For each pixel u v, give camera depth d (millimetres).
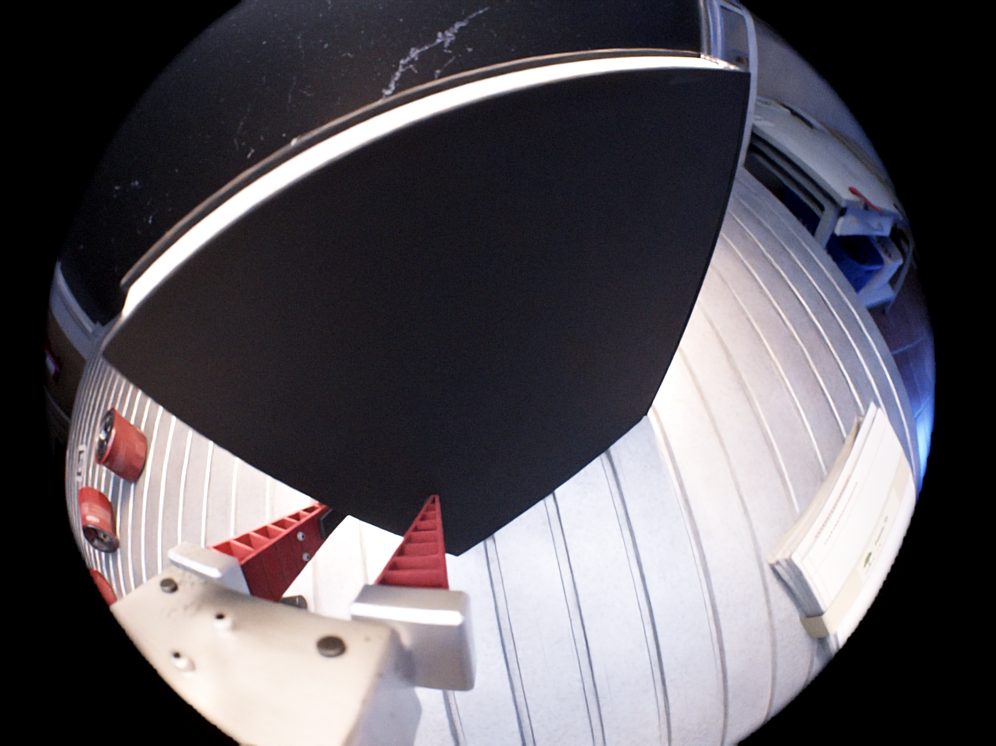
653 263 135
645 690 201
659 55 87
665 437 322
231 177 554
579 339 141
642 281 139
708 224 141
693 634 219
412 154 57
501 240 84
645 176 95
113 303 660
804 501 252
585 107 67
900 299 1227
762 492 270
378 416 102
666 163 96
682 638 220
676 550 264
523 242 88
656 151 89
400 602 70
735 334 363
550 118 65
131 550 310
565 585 276
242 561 83
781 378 330
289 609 60
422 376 102
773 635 194
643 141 84
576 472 310
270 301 60
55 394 1246
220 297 52
